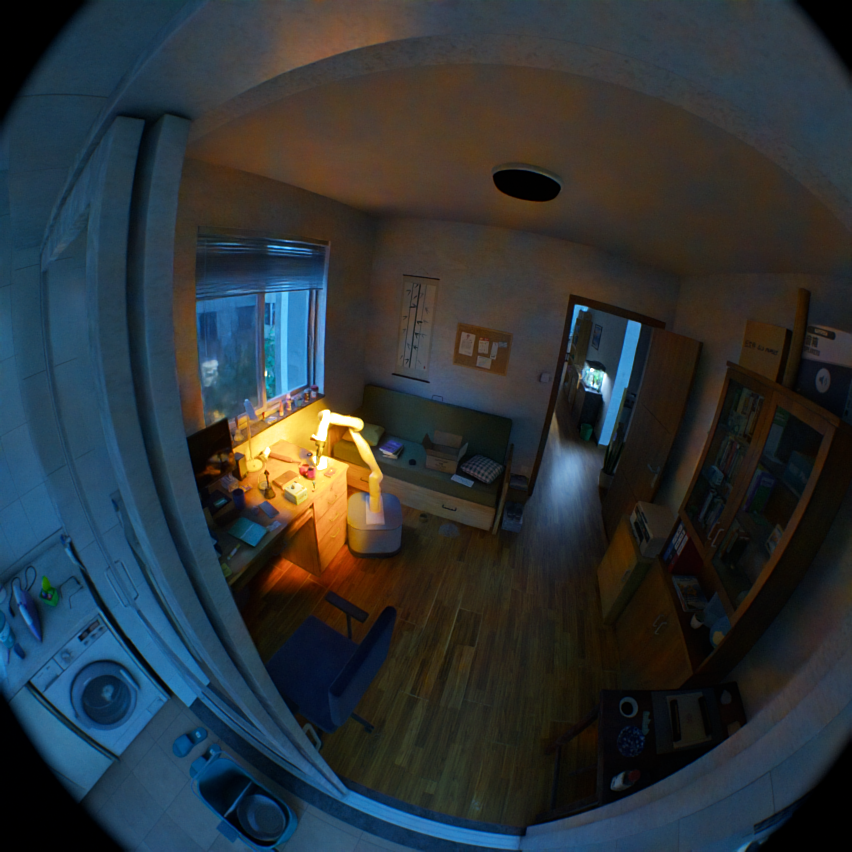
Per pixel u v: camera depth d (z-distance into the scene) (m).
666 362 2.373
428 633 1.903
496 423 3.289
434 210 2.592
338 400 3.307
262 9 0.059
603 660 1.696
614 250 2.504
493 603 2.198
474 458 3.124
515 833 0.692
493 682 1.593
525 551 2.758
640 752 0.587
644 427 2.675
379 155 1.359
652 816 0.246
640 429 2.764
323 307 2.735
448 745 1.196
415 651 1.760
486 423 3.316
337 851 0.528
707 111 0.096
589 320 7.022
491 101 0.758
